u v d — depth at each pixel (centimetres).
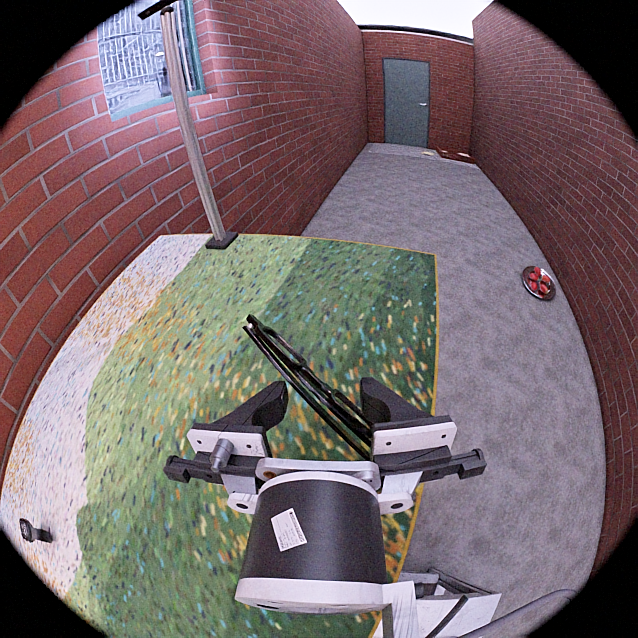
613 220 68.6
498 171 260.0
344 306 39.6
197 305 43.0
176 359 35.7
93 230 48.1
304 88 138.5
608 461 56.3
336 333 36.4
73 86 19.2
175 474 11.5
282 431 28.0
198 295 44.8
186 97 30.0
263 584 5.0
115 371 35.0
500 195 255.9
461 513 71.0
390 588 5.2
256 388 31.8
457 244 178.4
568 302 130.3
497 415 94.1
